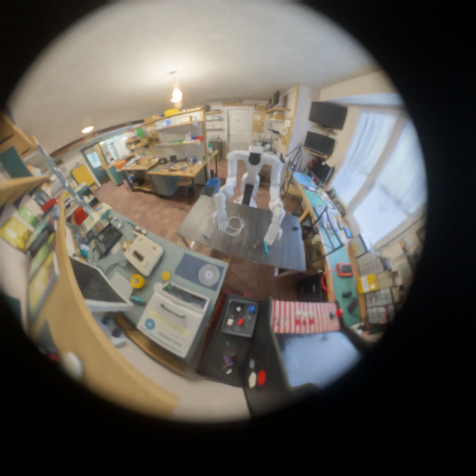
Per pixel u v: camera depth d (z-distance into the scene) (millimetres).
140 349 163
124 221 865
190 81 1099
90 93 464
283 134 1667
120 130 4212
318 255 714
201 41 298
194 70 774
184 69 720
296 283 876
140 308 354
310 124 1033
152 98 1516
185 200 2392
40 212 315
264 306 303
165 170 1906
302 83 639
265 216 974
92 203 2812
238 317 320
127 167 2247
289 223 861
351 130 467
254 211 1042
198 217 1065
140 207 2371
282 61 394
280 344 118
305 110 933
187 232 941
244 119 2999
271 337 147
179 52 407
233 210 1087
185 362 159
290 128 1289
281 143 1849
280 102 1619
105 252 582
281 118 1534
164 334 202
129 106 1494
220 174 3164
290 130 1299
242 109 2737
